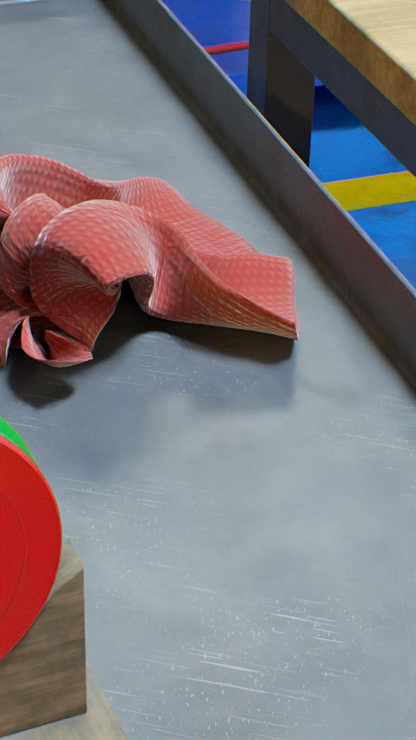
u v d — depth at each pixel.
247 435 0.724
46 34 1.101
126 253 0.725
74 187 0.828
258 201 0.908
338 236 0.824
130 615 0.625
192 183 0.924
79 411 0.736
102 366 0.767
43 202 0.744
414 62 0.946
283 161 0.880
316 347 0.785
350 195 2.653
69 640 0.539
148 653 0.608
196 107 1.005
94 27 1.113
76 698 0.555
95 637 0.614
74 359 0.743
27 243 0.735
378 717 0.583
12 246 0.739
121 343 0.784
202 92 0.991
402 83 0.947
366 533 0.669
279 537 0.665
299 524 0.673
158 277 0.782
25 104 1.007
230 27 2.767
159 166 0.941
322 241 0.845
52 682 0.547
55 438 0.719
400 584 0.643
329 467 0.706
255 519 0.675
